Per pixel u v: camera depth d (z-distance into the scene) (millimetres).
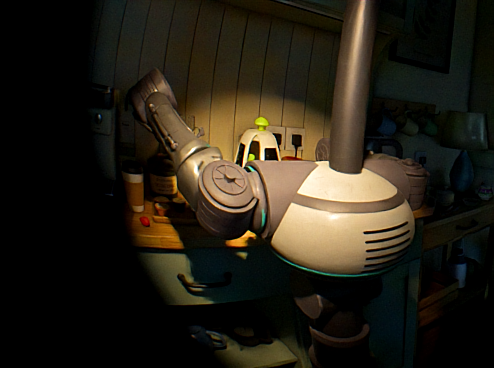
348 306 436
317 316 392
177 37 776
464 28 2075
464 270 1639
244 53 988
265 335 700
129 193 406
